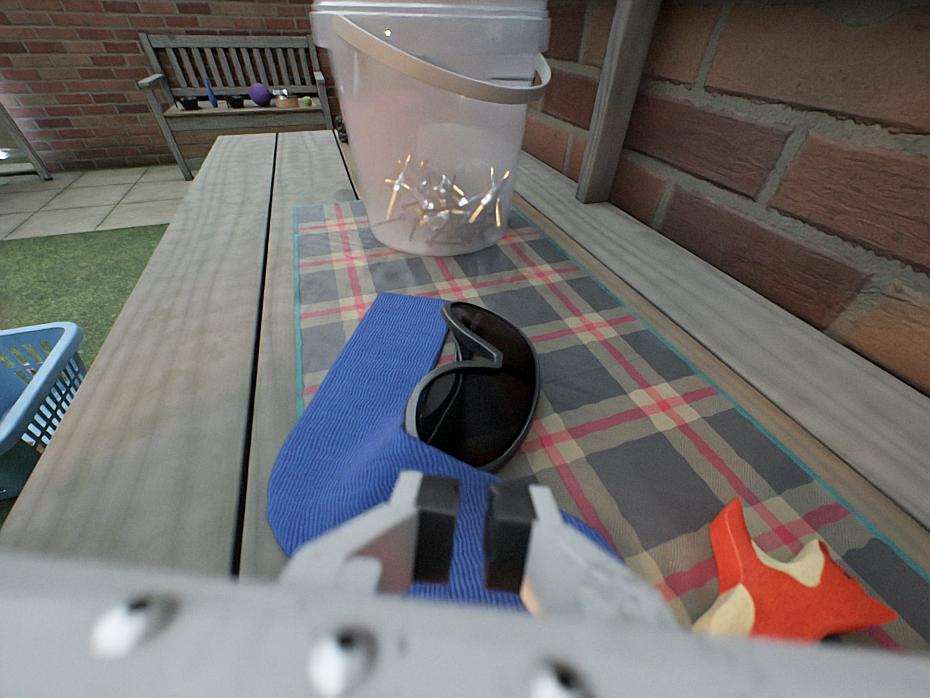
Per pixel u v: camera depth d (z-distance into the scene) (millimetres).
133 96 2900
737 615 141
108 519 185
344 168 602
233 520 187
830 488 205
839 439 231
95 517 186
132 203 2598
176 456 212
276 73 3058
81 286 1829
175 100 2726
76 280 1868
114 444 217
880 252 279
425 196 424
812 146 304
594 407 244
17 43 2551
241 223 441
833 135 290
